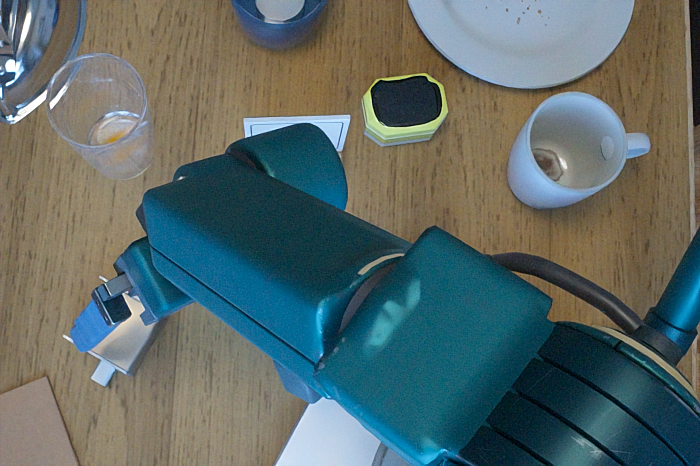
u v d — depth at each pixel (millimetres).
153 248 370
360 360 268
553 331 254
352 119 729
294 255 302
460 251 275
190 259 342
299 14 717
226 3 738
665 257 730
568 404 236
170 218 347
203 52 729
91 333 538
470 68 726
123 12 730
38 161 703
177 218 343
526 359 253
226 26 735
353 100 732
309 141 397
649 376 235
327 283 282
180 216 341
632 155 680
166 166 710
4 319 679
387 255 290
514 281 267
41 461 658
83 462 665
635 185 739
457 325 265
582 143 703
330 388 268
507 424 241
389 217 718
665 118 752
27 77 687
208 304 340
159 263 369
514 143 677
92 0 730
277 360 307
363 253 299
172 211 346
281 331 297
